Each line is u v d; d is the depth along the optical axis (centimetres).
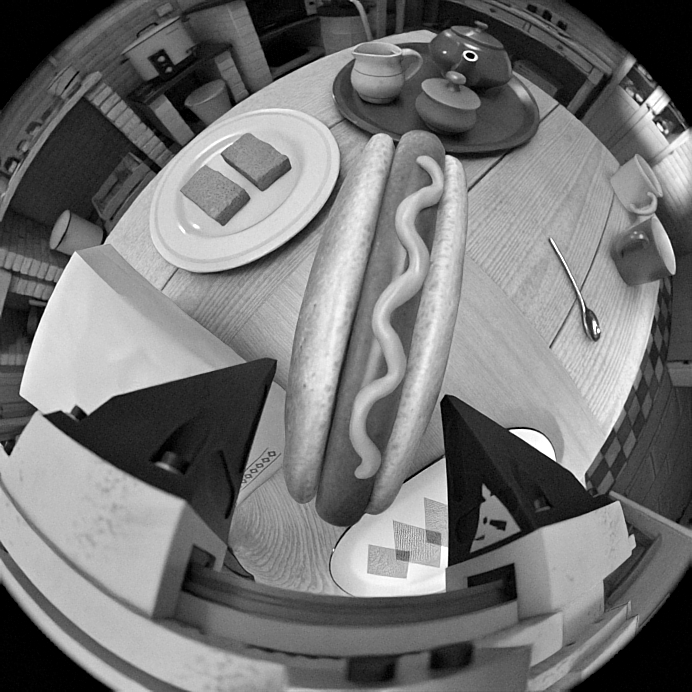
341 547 21.7
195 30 55.0
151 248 26.7
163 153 102.4
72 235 88.8
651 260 14.8
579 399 21.9
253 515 24.0
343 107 23.9
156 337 11.1
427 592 20.4
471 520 5.8
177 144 116.7
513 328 23.1
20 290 66.8
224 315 25.4
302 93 26.6
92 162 90.0
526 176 23.8
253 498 24.1
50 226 90.4
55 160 60.3
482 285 23.5
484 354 23.2
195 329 14.4
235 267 23.4
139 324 10.5
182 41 46.2
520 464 5.7
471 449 7.0
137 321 10.4
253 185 25.3
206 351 13.8
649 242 14.1
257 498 24.1
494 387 23.0
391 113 25.2
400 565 21.8
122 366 10.2
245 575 23.4
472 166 24.3
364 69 19.3
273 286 25.1
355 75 20.9
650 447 83.2
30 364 7.2
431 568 21.5
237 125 24.7
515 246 23.6
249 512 24.0
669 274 12.8
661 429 82.4
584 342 22.4
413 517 22.1
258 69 91.8
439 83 18.1
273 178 24.4
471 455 6.9
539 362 22.7
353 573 22.0
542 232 23.4
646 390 87.2
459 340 23.4
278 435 16.9
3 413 71.6
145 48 35.6
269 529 23.8
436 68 25.4
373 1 64.1
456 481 7.3
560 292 22.9
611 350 21.9
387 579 21.8
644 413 86.4
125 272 11.1
